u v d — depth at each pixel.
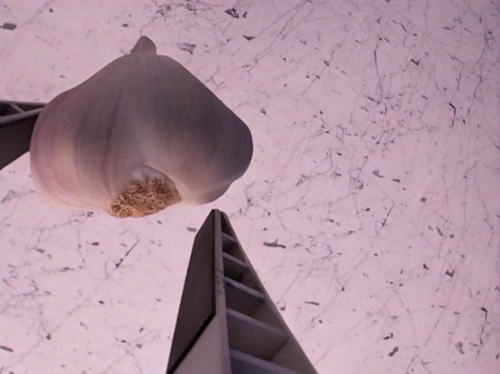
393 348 0.275
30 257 0.201
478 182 0.383
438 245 0.332
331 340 0.259
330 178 0.314
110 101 0.101
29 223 0.209
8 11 0.251
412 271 0.311
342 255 0.291
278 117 0.316
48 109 0.099
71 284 0.206
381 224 0.317
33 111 0.103
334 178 0.316
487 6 0.522
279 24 0.353
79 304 0.203
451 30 0.460
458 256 0.337
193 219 0.257
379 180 0.333
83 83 0.108
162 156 0.103
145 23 0.298
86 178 0.094
